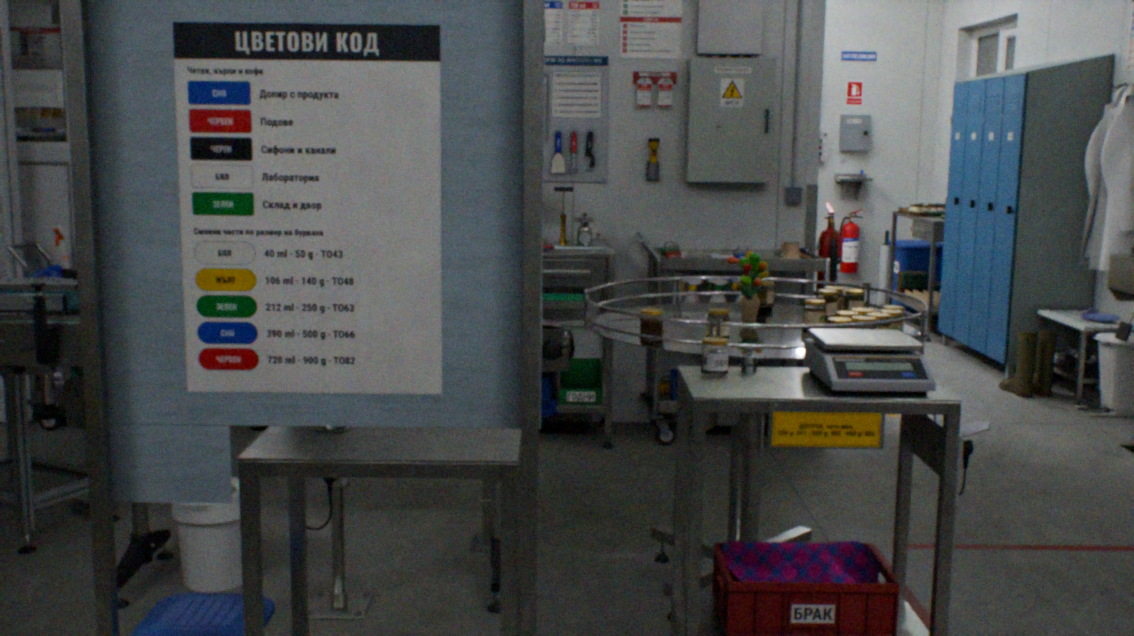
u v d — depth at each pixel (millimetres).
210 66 1866
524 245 1881
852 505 4442
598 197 5535
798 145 5496
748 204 5540
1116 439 5469
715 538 4060
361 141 1884
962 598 3554
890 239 9673
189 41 1860
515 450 2044
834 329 2806
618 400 5692
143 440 1964
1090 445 5356
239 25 1856
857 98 9487
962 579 3707
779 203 5539
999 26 8468
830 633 2659
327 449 2037
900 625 2763
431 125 1880
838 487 4669
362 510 4319
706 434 5477
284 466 1981
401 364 1942
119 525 4125
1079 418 5875
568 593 3558
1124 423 5781
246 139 1884
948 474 2551
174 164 1891
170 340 1937
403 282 1921
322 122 1880
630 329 3398
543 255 5078
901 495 2881
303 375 1946
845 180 9397
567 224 5556
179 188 1897
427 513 4293
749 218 5550
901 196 9616
